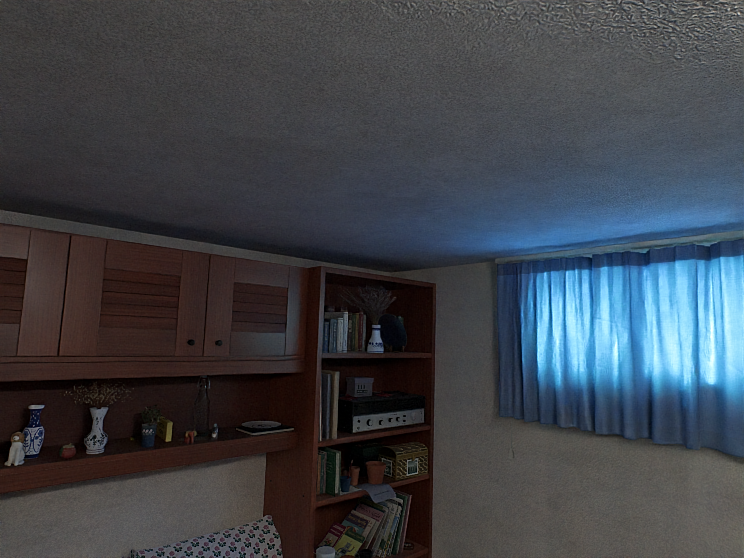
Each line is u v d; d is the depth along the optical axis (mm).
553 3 622
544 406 2246
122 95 904
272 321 2231
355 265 2953
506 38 697
